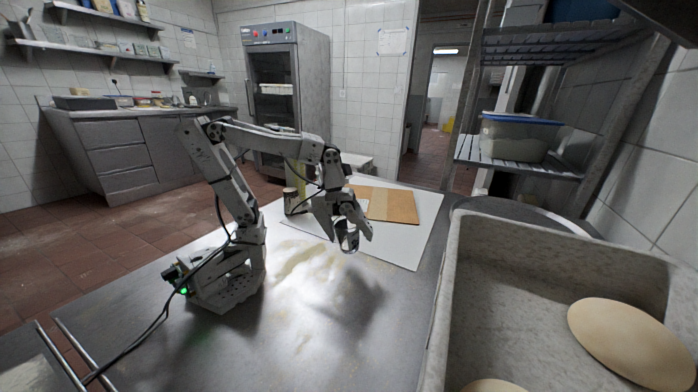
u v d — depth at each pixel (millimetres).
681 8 389
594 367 261
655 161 459
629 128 558
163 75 2822
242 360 258
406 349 278
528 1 699
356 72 2542
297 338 284
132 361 252
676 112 439
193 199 2458
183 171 2647
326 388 238
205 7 3063
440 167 4064
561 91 1093
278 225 519
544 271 385
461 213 405
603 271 348
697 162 379
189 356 260
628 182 518
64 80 2169
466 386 217
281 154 283
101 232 1843
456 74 8049
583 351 277
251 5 2833
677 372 232
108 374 240
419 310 330
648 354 240
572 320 297
